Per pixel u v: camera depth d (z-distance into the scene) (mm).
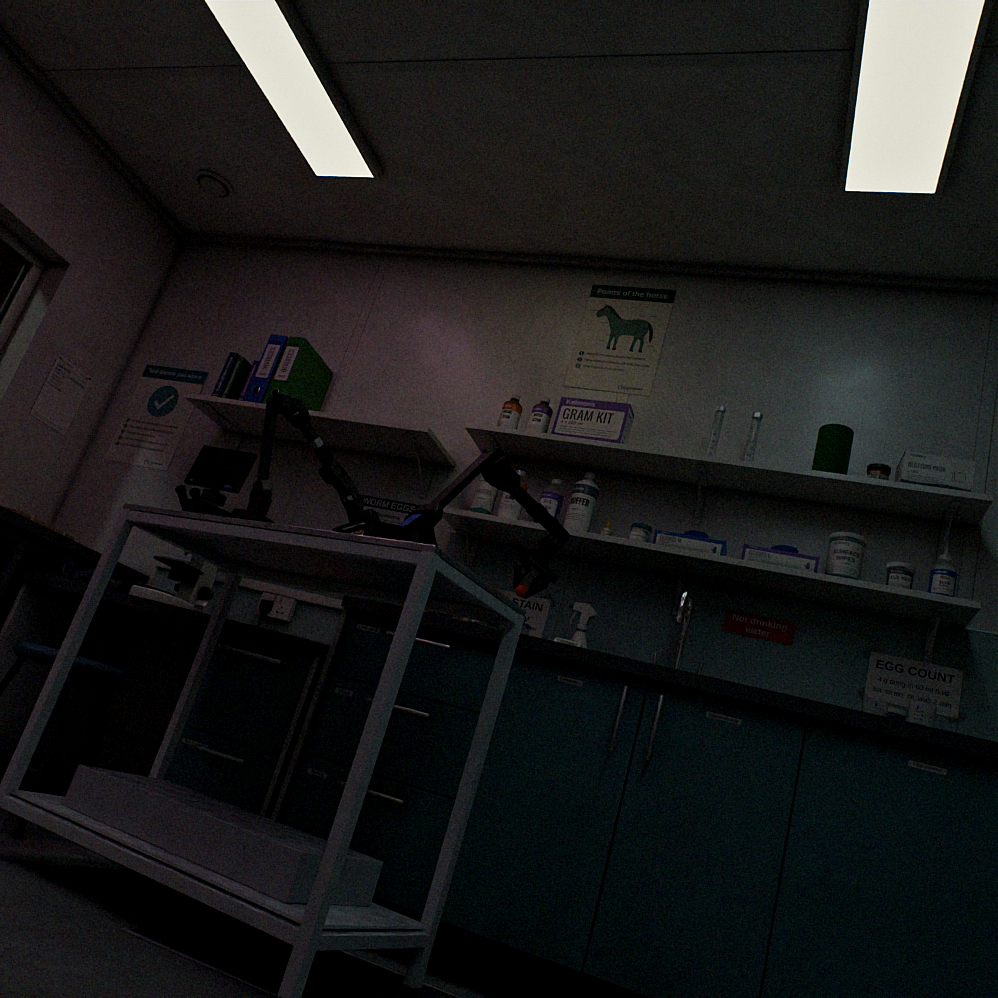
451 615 2538
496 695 2126
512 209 3410
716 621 2891
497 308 3630
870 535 2858
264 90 3097
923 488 2651
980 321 3028
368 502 3444
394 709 2476
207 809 2020
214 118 3398
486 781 2327
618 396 3314
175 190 3962
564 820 2234
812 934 1990
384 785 2401
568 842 2211
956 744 2018
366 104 3086
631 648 2936
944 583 2600
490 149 3125
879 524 2863
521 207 3383
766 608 2862
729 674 2816
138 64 3226
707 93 2628
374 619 2601
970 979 1879
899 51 2273
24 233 3579
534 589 2540
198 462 3353
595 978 2137
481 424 3179
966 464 2675
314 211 3808
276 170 3604
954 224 2842
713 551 2804
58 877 2073
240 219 4040
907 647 2698
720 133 2759
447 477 3390
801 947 1987
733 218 3107
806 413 3079
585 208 3282
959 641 2664
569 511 3027
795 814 2092
